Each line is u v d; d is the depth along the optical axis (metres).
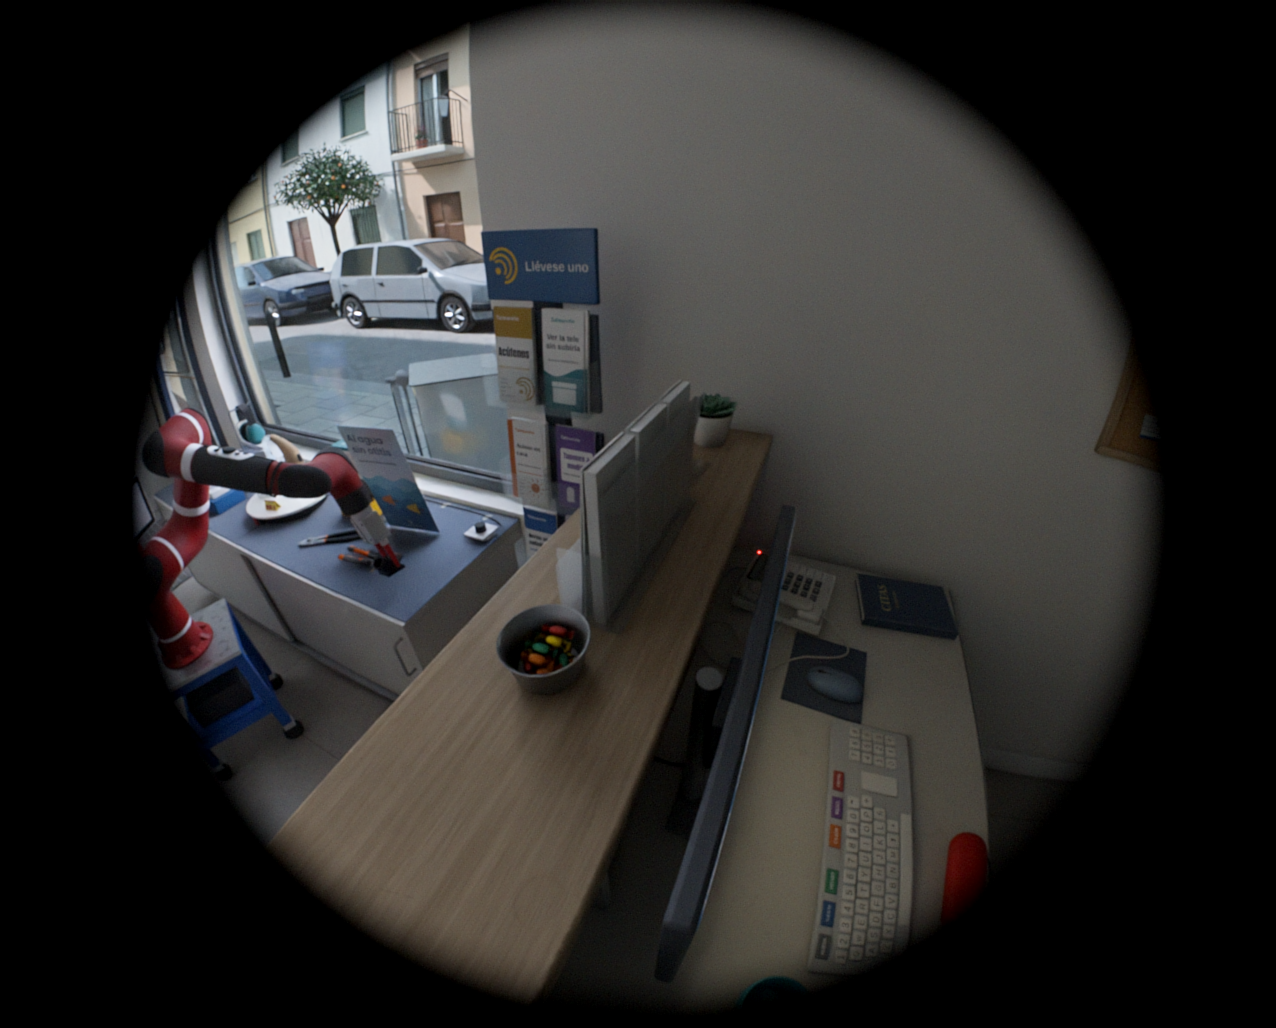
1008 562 1.030
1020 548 1.002
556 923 0.290
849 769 0.691
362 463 1.337
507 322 0.948
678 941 0.260
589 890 0.312
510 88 0.887
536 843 0.339
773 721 0.784
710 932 0.514
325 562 1.355
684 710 0.803
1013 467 0.923
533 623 0.503
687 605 0.573
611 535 0.498
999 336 0.814
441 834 0.339
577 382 0.948
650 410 0.572
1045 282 0.733
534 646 0.469
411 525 1.501
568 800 0.371
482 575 1.446
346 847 0.320
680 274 0.985
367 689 1.633
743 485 0.837
